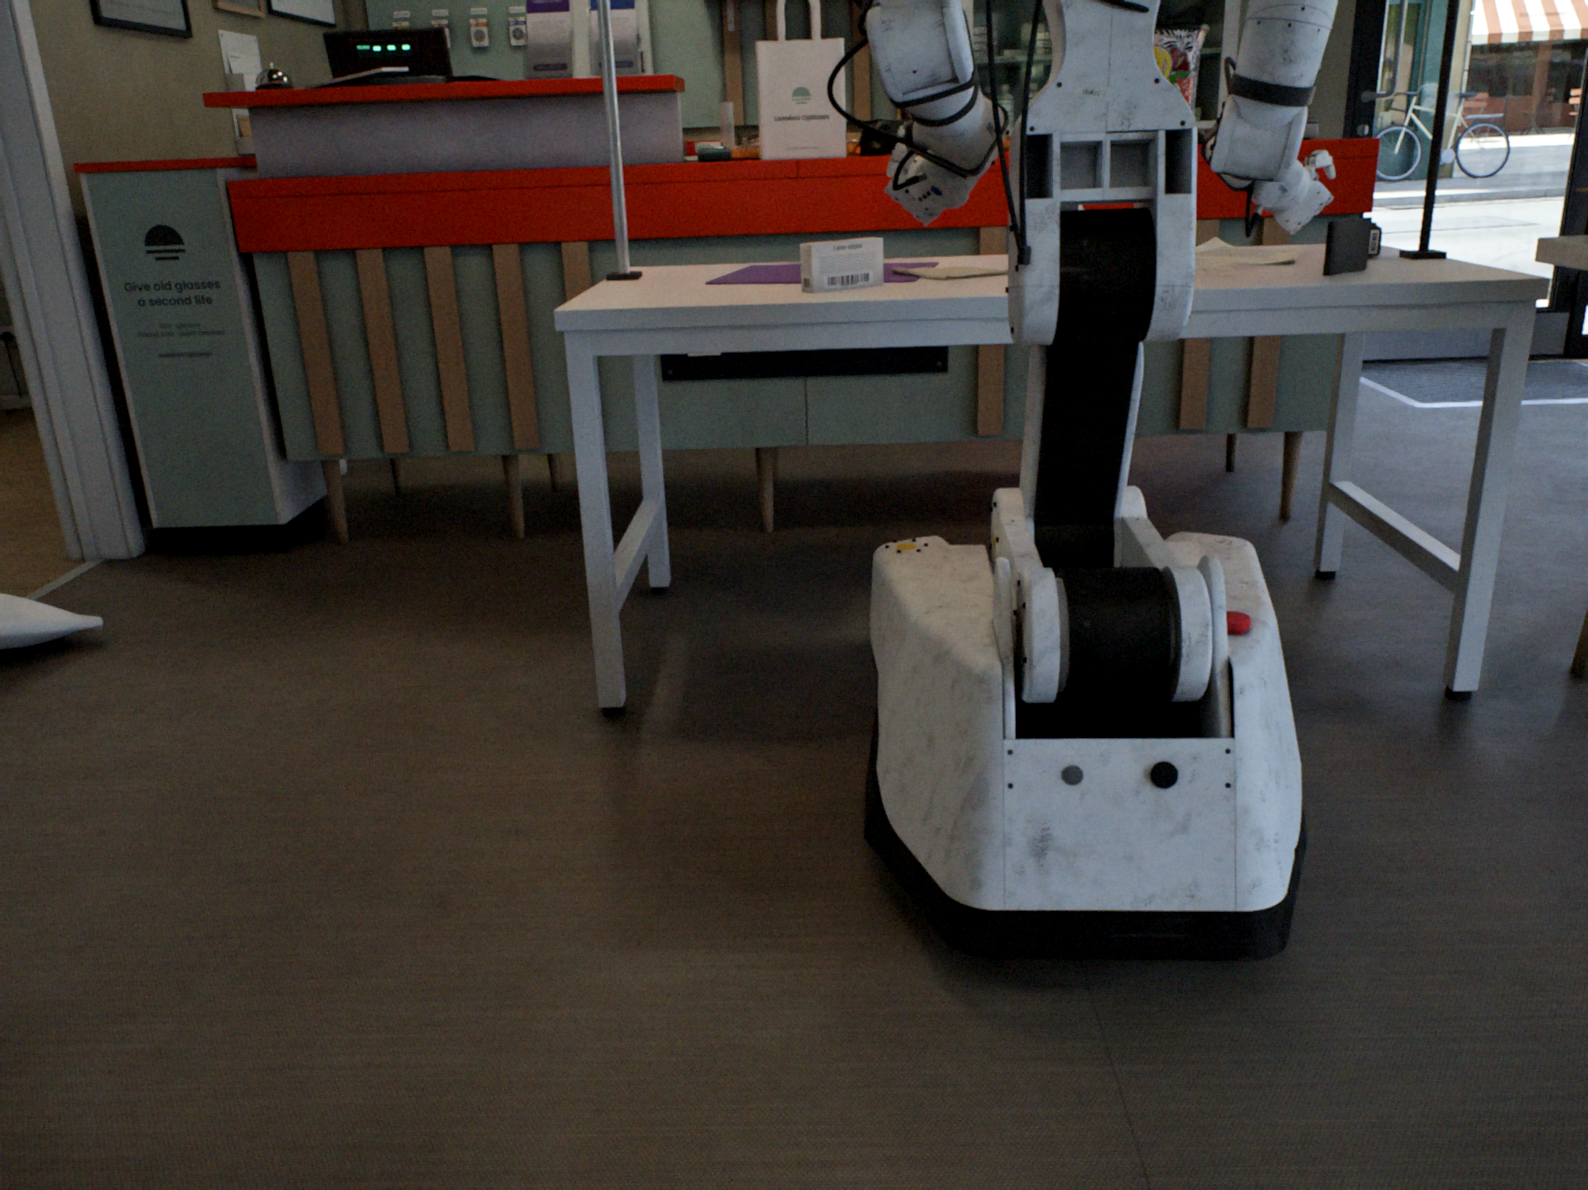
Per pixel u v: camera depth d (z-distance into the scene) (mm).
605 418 3125
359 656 2579
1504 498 2077
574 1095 1362
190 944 1650
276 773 2101
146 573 3153
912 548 1867
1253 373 3031
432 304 3024
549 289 3025
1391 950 1548
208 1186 1259
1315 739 2083
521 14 4809
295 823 1940
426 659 2551
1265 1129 1281
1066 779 1440
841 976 1539
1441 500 3352
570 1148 1290
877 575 1853
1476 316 1983
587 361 2049
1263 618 1560
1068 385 1600
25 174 2965
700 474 3897
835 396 3093
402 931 1660
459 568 3101
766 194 2921
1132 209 1502
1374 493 3437
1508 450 2051
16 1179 1277
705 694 2340
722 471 3923
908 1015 1466
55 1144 1321
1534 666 2327
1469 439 3970
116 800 2031
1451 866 1717
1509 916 1605
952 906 1485
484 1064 1413
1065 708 1496
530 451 3157
